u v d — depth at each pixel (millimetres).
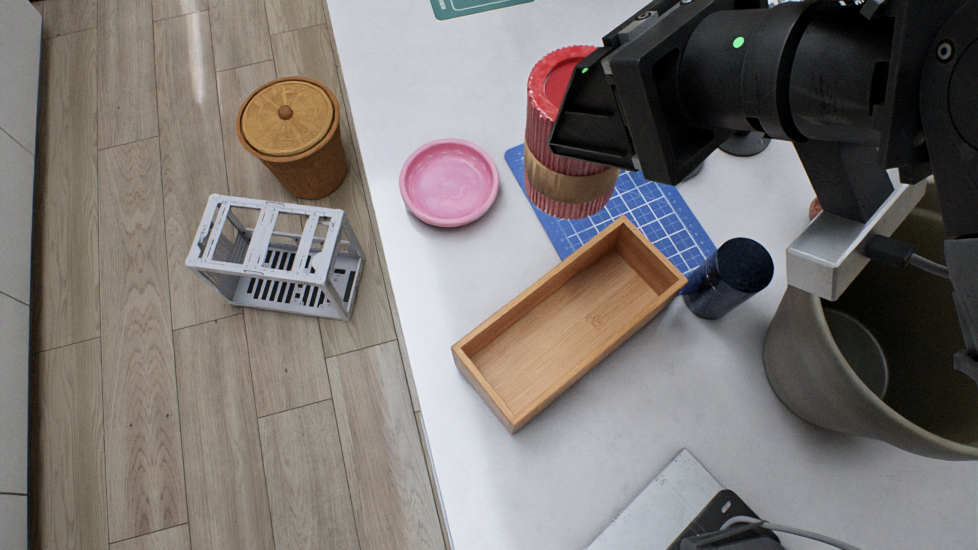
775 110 252
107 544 1437
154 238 1766
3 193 1577
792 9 247
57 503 1474
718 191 765
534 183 455
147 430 1546
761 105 256
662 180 310
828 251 270
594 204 462
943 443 435
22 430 1427
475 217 720
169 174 1853
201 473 1505
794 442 643
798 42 247
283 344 1638
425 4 893
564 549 602
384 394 1584
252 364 1616
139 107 1956
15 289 1533
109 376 1602
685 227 742
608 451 640
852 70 222
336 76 2001
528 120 409
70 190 1832
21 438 1416
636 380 670
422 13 886
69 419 1557
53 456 1519
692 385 668
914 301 623
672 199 758
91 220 1790
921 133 222
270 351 1630
